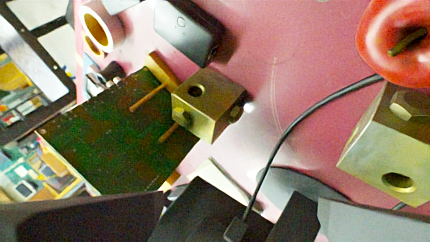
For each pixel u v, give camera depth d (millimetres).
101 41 407
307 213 327
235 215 352
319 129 271
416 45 124
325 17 195
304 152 310
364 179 208
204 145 465
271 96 283
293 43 225
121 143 308
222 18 255
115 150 299
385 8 124
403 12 118
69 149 269
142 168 310
